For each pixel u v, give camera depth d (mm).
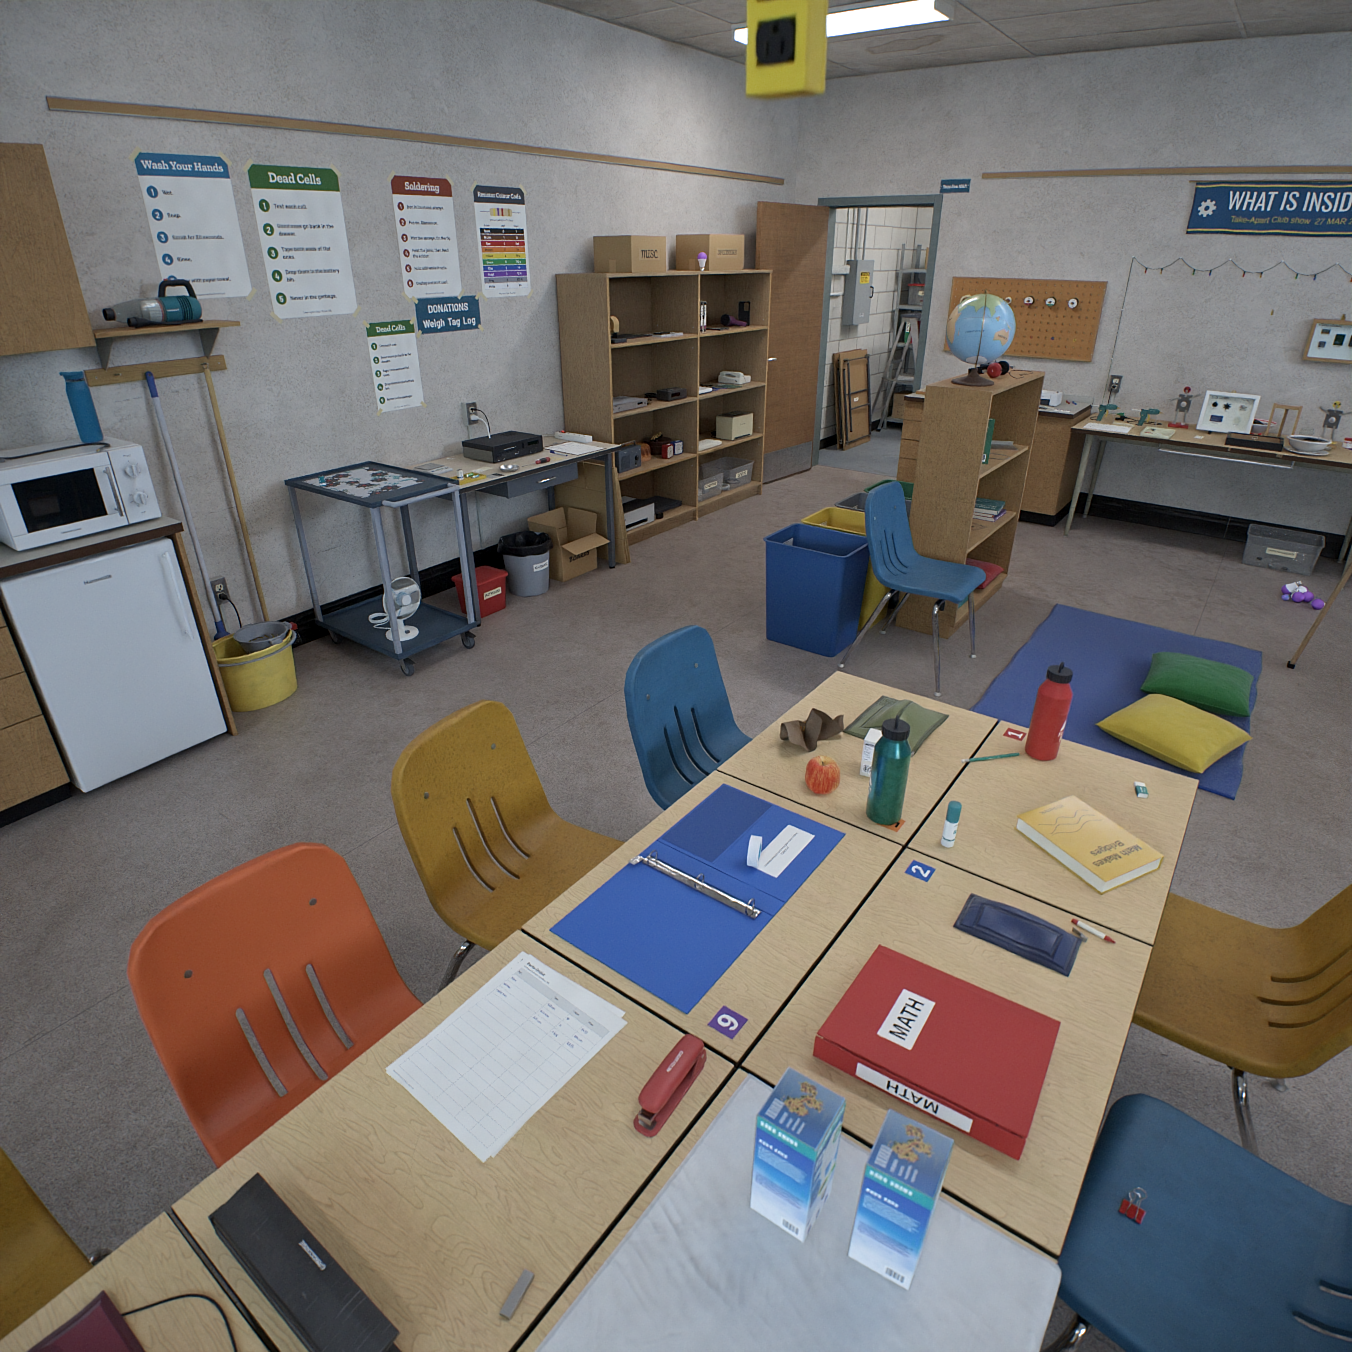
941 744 1899
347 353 3801
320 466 3852
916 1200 811
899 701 1969
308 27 3240
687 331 5306
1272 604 4468
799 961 1318
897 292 8277
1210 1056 1446
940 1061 1107
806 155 6245
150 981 1246
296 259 3483
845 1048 1118
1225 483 5399
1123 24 4339
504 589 4364
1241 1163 1247
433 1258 916
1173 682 3406
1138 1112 1327
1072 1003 1235
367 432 4003
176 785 2947
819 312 6590
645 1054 1163
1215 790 2888
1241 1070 1438
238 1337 838
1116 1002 1235
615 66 4592
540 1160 1022
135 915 2356
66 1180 1654
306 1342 818
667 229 5336
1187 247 5038
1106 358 5552
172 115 2948
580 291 4610
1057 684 1757
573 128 4483
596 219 4814
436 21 3668
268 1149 1030
